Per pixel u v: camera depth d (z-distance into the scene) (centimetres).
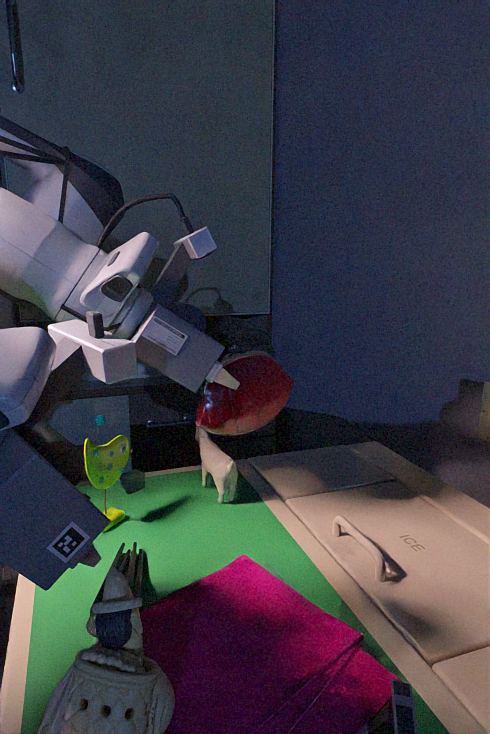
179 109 127.2
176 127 127.9
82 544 32.4
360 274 104.2
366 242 101.3
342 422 115.5
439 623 41.1
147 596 43.7
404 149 88.5
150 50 122.2
